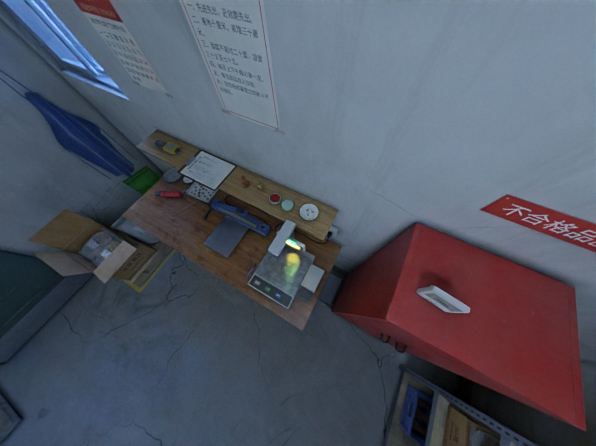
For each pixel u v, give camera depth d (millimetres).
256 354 1839
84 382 1783
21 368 1847
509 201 535
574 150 388
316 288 1299
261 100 677
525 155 433
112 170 1955
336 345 1853
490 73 357
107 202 2058
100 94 1364
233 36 538
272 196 1074
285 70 545
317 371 1768
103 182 1951
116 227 1847
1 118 1305
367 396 1681
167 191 1631
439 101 429
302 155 815
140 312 2032
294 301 1267
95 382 1781
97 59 998
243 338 1900
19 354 1898
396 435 1500
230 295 2082
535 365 567
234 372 1782
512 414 1263
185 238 1489
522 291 656
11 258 1593
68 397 1739
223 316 1992
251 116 771
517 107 377
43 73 1373
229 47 572
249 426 1618
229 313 2003
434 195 647
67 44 1126
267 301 1271
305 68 514
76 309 2064
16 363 1866
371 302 856
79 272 1622
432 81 407
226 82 690
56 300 1999
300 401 1679
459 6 314
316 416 1633
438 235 753
